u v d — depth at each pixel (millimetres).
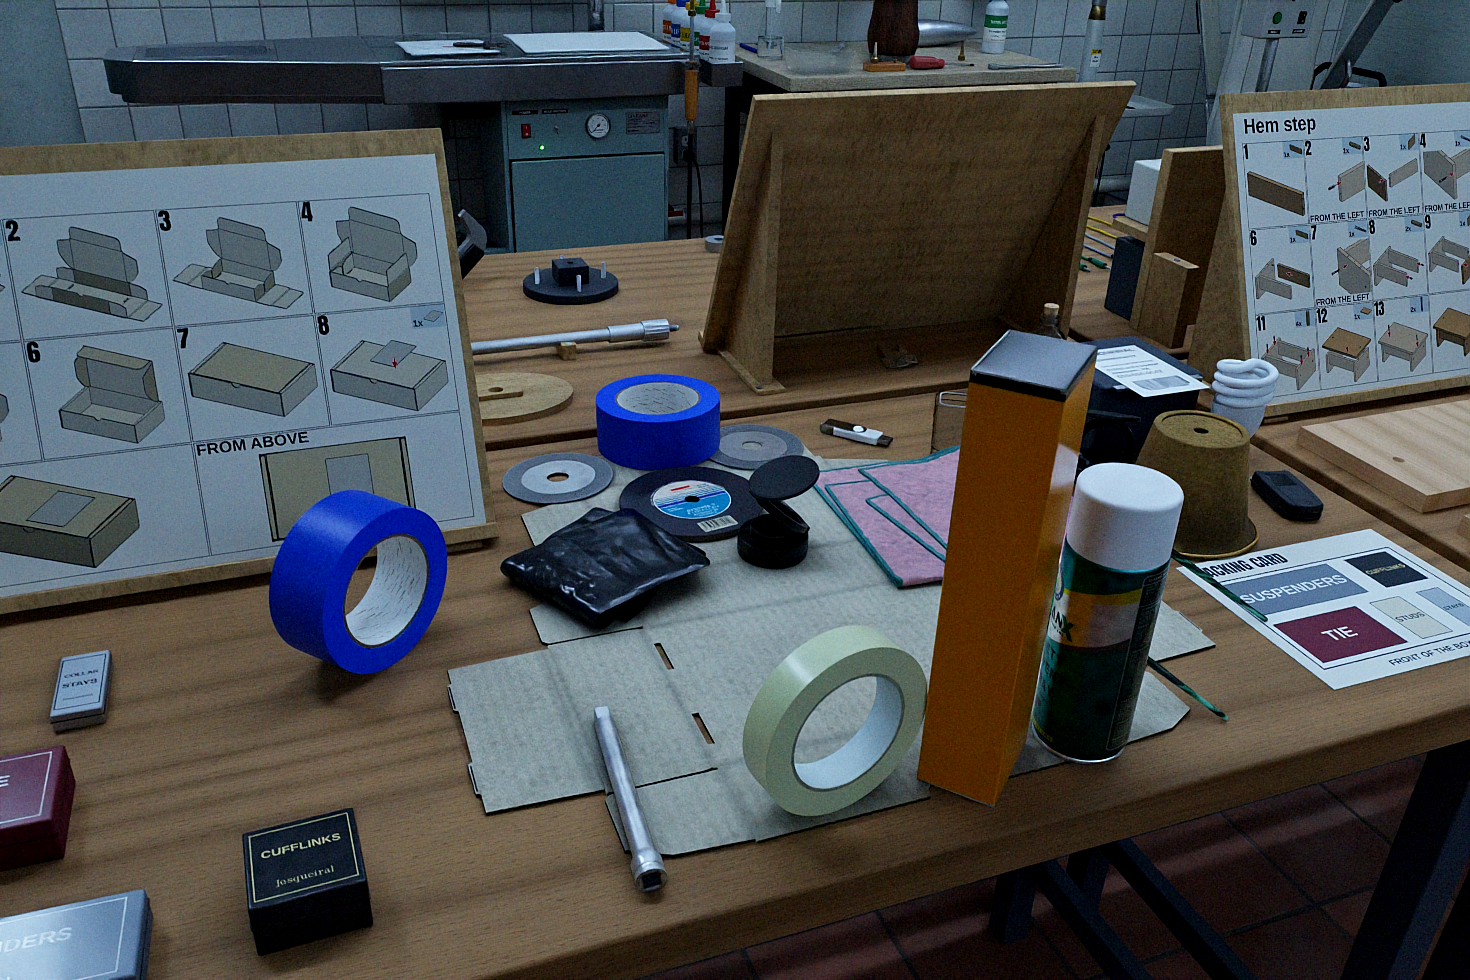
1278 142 1232
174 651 840
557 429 1179
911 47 2985
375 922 634
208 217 899
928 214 1315
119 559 891
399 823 699
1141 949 1692
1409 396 1317
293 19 2927
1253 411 1103
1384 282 1290
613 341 1361
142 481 893
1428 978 1149
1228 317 1279
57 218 866
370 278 940
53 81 2813
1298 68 3423
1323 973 1664
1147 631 715
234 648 845
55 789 673
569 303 1501
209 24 2869
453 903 647
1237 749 779
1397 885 1017
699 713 791
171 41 2857
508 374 1279
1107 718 738
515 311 1476
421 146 949
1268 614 920
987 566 652
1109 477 702
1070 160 1320
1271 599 939
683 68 2750
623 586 882
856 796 718
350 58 2546
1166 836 1891
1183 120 3999
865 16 3442
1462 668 866
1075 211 1333
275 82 2503
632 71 2712
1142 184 1456
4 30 2735
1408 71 3847
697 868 674
